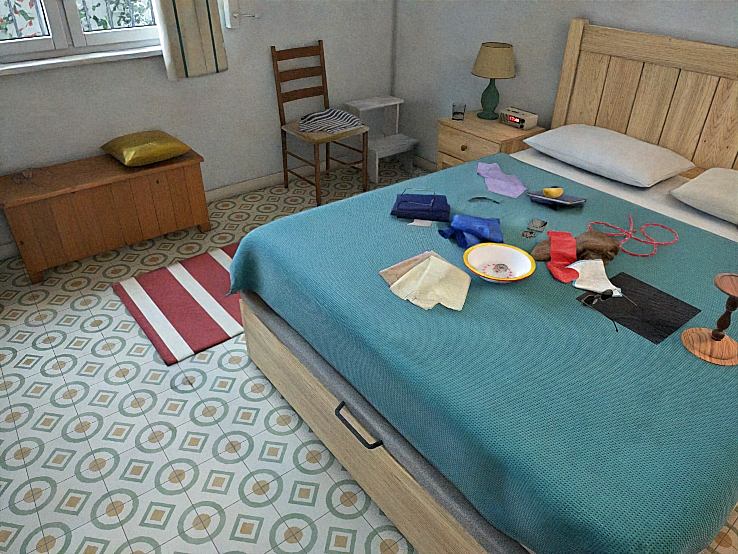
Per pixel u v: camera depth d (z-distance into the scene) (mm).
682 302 1497
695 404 1162
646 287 1561
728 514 986
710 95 2220
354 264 1653
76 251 2653
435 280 1525
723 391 1195
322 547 1485
